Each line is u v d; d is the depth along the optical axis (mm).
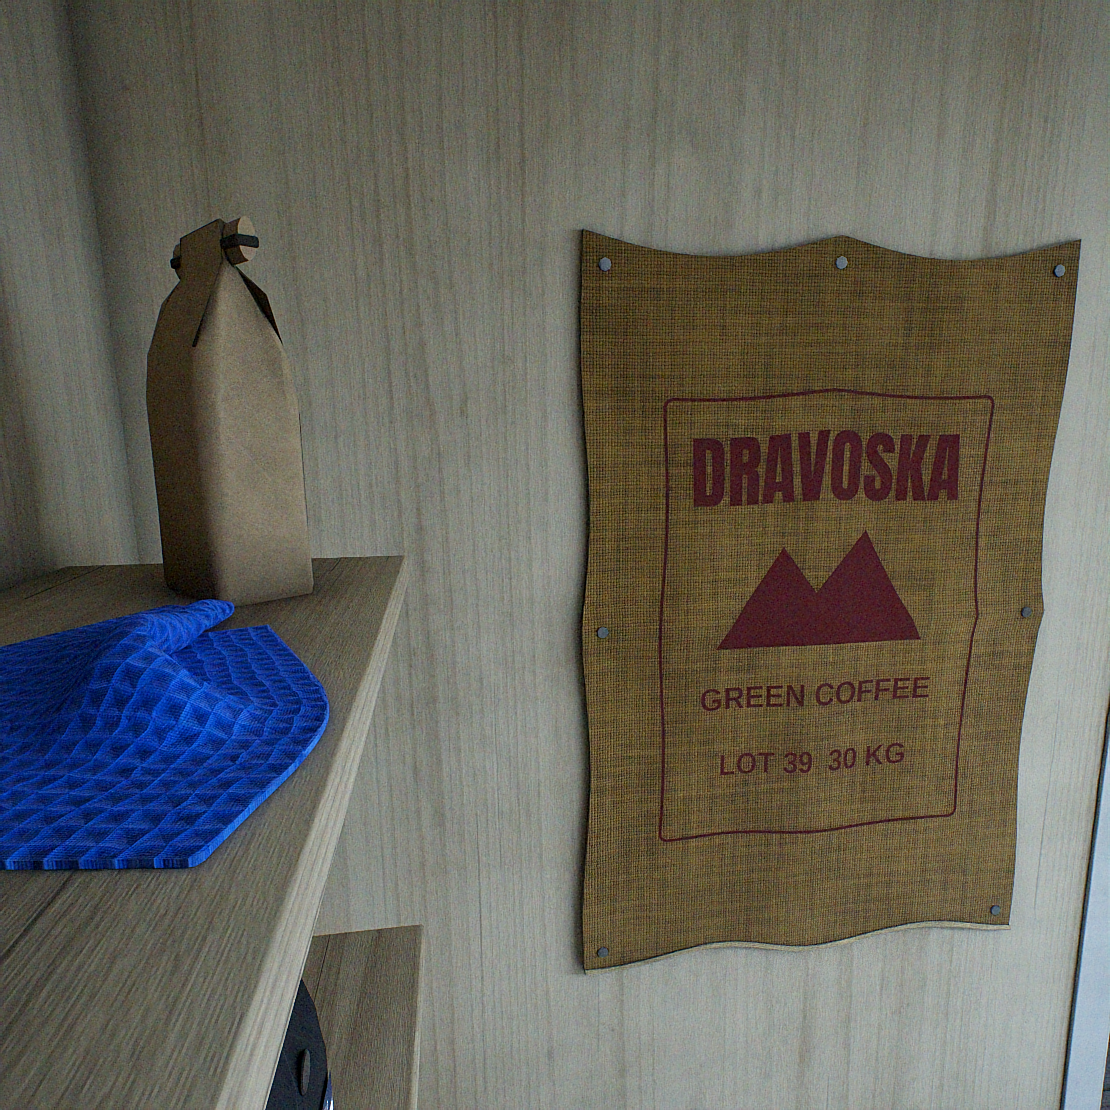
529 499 753
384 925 815
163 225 662
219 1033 135
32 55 565
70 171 613
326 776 230
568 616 781
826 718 835
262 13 644
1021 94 750
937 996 941
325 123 665
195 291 432
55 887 178
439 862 811
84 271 628
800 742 835
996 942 939
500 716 791
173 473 449
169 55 640
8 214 524
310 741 249
